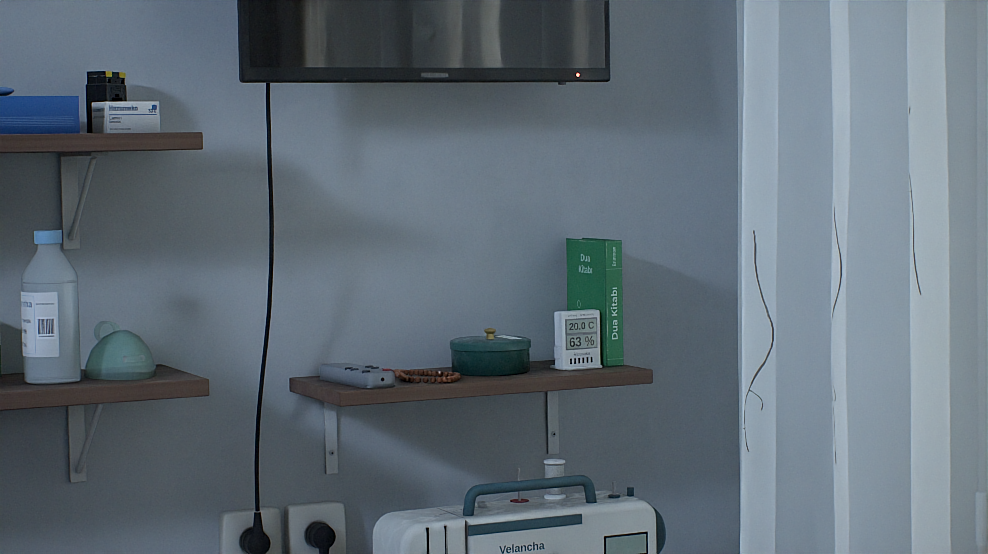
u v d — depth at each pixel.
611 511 2.726
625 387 3.037
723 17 3.080
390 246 2.863
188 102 2.727
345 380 2.700
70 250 2.668
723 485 3.119
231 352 2.770
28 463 2.657
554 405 2.981
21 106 2.463
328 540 2.785
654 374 3.058
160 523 2.738
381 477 2.874
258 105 2.770
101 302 2.689
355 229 2.839
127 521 2.718
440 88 2.885
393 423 2.878
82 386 2.475
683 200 3.065
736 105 3.098
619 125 3.012
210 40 2.736
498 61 2.792
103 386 2.478
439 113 2.886
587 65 2.852
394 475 2.882
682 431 3.083
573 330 2.839
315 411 2.826
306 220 2.807
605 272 2.861
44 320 2.489
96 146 2.460
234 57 2.752
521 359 2.795
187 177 2.732
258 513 2.744
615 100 3.007
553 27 2.826
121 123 2.532
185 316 2.739
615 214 3.016
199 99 2.734
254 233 2.776
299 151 2.798
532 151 2.952
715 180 3.088
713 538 3.116
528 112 2.946
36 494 2.664
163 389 2.510
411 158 2.871
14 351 2.643
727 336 3.110
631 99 3.019
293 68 2.666
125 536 2.718
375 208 2.851
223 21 2.743
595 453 3.020
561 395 2.991
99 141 2.462
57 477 2.675
